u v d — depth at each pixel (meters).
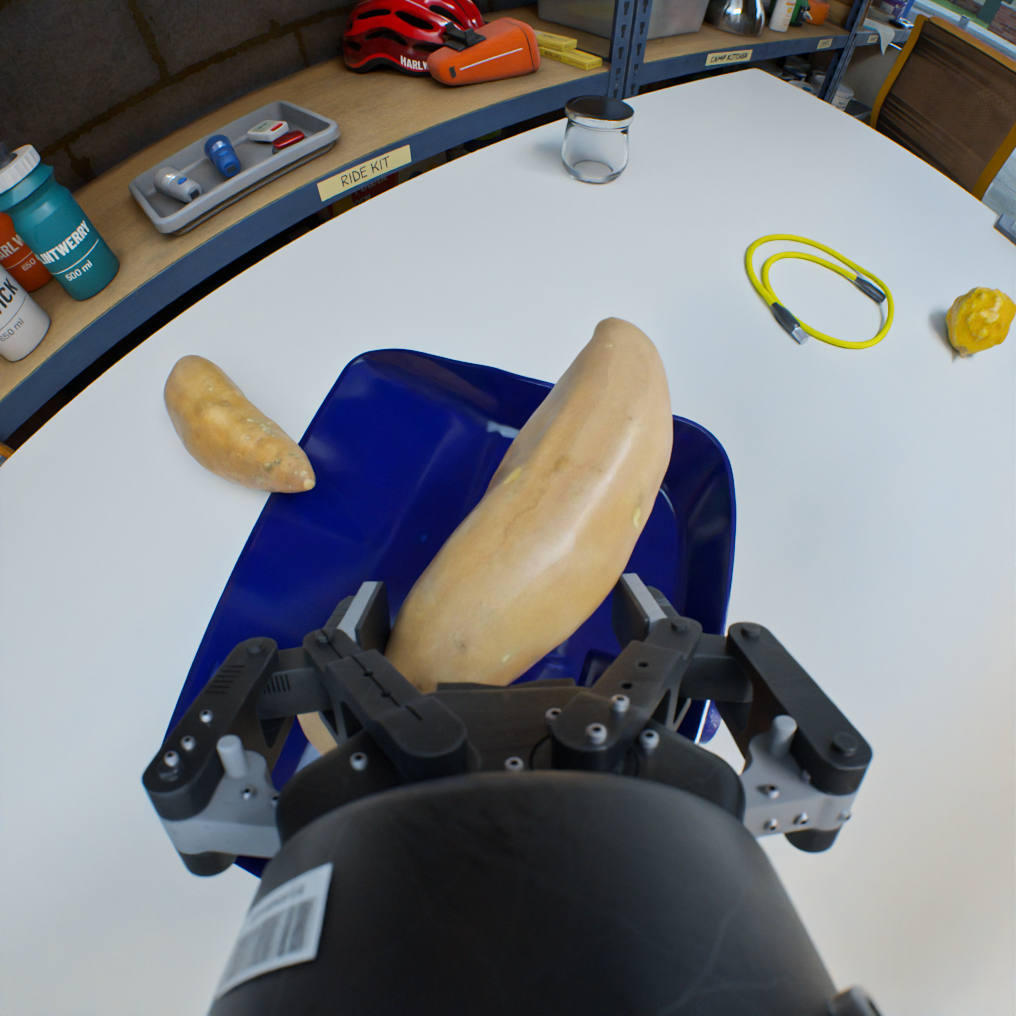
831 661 0.271
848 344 0.363
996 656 0.262
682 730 0.231
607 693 0.093
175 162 0.521
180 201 0.501
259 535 0.310
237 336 0.384
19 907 0.205
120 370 0.379
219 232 0.475
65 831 0.231
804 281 0.401
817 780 0.074
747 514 0.311
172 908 0.218
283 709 0.120
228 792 0.079
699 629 0.125
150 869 0.227
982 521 0.303
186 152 0.522
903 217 0.461
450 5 0.541
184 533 0.315
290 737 0.256
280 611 0.288
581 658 0.268
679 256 0.409
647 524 0.298
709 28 0.773
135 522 0.319
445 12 0.554
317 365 0.367
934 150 0.951
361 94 0.606
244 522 0.317
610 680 0.097
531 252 0.411
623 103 0.397
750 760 0.087
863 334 0.376
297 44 0.644
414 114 0.564
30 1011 0.174
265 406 0.353
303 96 0.622
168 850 0.233
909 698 0.258
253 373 0.367
